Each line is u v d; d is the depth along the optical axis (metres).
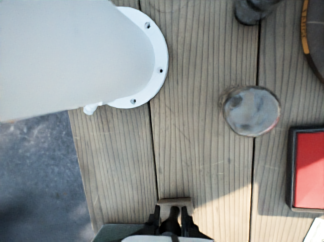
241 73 0.209
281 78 0.201
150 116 0.254
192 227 0.196
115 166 0.284
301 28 0.184
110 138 0.273
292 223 0.243
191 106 0.233
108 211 0.312
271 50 0.197
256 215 0.252
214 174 0.250
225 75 0.214
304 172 0.209
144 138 0.260
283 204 0.239
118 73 0.135
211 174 0.251
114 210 0.309
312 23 0.172
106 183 0.297
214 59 0.212
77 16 0.083
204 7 0.201
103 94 0.139
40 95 0.080
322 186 0.209
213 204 0.262
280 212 0.242
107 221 0.319
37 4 0.063
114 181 0.292
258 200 0.245
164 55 0.214
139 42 0.165
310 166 0.206
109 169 0.288
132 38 0.149
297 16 0.184
